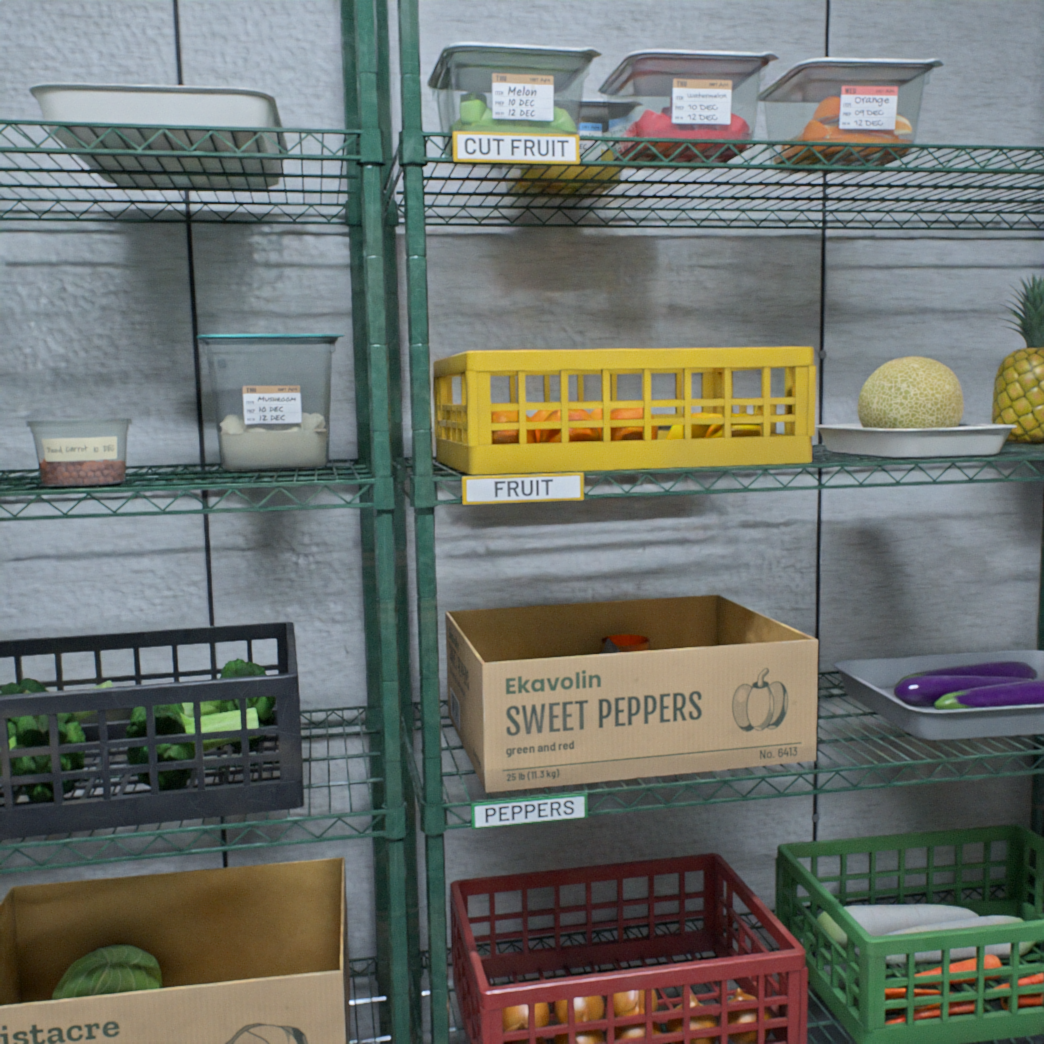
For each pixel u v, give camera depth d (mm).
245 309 1650
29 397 1606
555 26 1689
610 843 1873
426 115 1668
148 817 1265
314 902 1669
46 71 1559
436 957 1330
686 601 1728
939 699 1609
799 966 1455
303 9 1615
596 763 1367
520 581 1786
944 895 2015
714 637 1746
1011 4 1830
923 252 1854
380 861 1748
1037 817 1983
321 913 1673
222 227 1630
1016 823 2027
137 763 1310
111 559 1656
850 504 1884
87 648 1531
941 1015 1519
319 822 1769
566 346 1753
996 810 2015
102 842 1705
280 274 1654
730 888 1713
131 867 1719
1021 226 1883
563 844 1856
